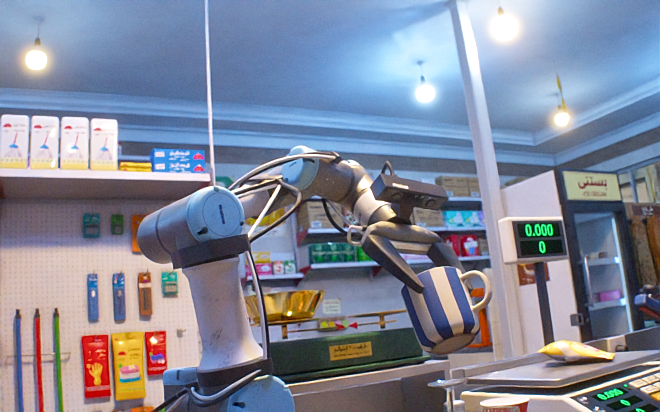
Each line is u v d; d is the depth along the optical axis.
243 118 5.797
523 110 6.706
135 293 2.832
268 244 5.957
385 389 1.248
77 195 2.734
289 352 1.021
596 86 6.115
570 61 5.409
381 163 6.857
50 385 2.541
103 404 2.633
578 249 3.379
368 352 1.092
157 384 2.775
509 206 3.867
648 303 1.266
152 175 2.616
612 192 3.677
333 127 6.271
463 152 7.496
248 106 5.755
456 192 6.845
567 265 3.407
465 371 1.160
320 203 5.965
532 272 3.667
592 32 4.822
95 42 4.183
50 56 4.280
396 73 5.374
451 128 7.010
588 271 3.290
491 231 3.810
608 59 5.416
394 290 6.530
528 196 3.709
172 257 0.732
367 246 0.756
